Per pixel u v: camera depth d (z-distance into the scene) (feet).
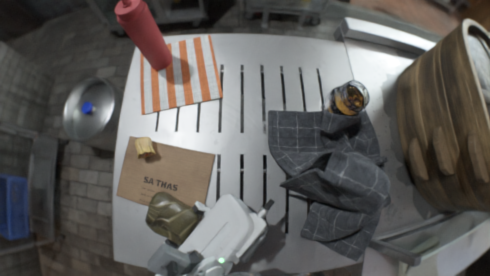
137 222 1.081
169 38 1.396
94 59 4.644
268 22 4.778
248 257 0.673
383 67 1.323
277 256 1.023
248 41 1.372
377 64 1.329
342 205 0.685
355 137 1.143
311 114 1.212
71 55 4.747
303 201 1.102
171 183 1.126
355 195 0.586
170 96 1.259
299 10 4.186
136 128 1.227
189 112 1.246
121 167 1.165
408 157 1.098
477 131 0.523
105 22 3.865
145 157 1.146
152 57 1.144
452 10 5.076
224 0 5.016
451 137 0.707
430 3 5.494
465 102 0.591
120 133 1.220
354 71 1.309
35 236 3.353
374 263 0.968
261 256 1.026
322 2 5.014
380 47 1.374
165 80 1.289
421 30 4.930
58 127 4.188
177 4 4.292
